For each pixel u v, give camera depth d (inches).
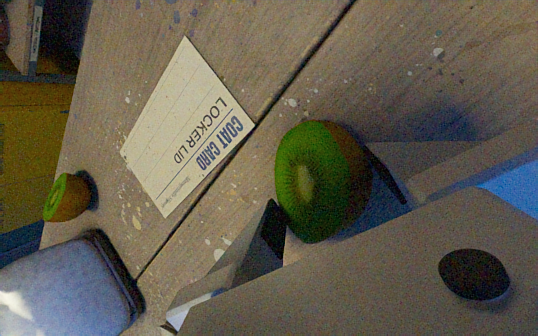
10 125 43.48
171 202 7.90
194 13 5.81
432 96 4.06
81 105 9.14
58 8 53.41
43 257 9.40
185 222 7.99
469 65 3.74
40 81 46.72
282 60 5.08
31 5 37.47
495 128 3.79
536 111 3.53
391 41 4.14
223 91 5.87
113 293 9.83
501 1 3.42
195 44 6.02
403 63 4.13
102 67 7.98
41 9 38.61
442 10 3.73
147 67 7.00
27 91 46.18
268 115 5.62
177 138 7.03
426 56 3.96
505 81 3.60
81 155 10.09
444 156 2.44
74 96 9.22
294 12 4.73
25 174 54.01
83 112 9.20
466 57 3.74
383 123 4.51
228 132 6.11
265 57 5.24
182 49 6.14
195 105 6.40
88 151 9.74
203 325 2.03
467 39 3.68
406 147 3.17
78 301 9.35
